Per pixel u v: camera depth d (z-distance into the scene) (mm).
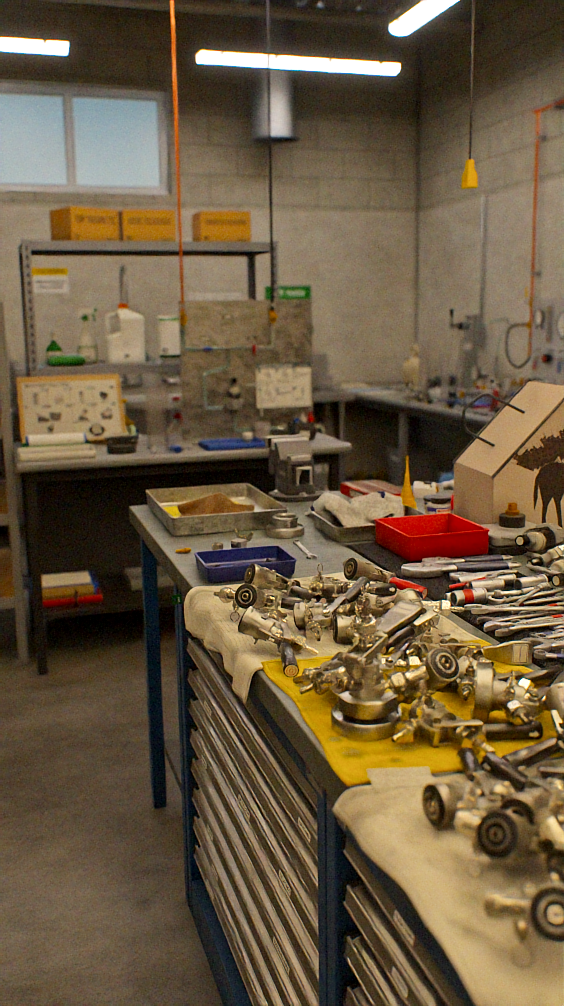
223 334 4249
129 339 4505
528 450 2222
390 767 1129
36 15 6240
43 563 4441
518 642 1442
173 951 2215
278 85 6257
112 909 2375
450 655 1225
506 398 6081
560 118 5426
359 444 7451
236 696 1865
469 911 855
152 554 2715
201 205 6770
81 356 4465
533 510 2253
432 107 6911
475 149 6364
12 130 6429
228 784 1867
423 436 7436
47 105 6466
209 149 6718
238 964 1904
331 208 7053
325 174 6994
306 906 1451
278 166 6882
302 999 1475
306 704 1315
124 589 4276
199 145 6692
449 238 6797
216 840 2042
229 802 1899
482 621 1630
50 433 4198
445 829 993
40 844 2674
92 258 6612
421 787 1078
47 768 3125
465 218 6554
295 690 1365
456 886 893
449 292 6855
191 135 6664
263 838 1643
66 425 4232
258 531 2385
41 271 6528
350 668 1204
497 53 6018
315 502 2488
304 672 1369
